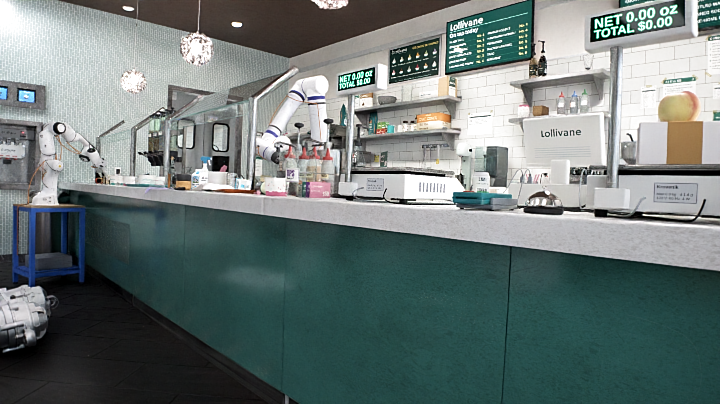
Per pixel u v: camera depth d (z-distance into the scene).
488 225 1.001
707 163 0.860
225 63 6.229
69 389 1.892
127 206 3.310
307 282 1.666
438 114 4.581
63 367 2.114
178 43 5.770
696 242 0.713
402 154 5.229
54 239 4.528
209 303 2.267
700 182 0.793
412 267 1.302
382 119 5.471
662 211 0.840
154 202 2.876
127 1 4.846
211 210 2.260
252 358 1.952
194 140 6.042
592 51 0.921
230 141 6.408
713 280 0.779
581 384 0.948
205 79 6.044
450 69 4.676
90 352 2.330
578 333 0.956
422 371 1.268
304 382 1.674
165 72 5.677
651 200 0.854
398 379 1.333
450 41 4.678
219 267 2.188
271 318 1.843
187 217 2.481
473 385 1.145
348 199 1.522
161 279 2.770
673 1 0.795
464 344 1.168
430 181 1.401
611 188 0.883
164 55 5.656
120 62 5.303
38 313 2.312
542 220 0.910
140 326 2.814
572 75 3.577
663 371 0.834
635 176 0.876
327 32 5.723
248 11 5.093
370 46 5.644
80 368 2.119
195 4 4.916
